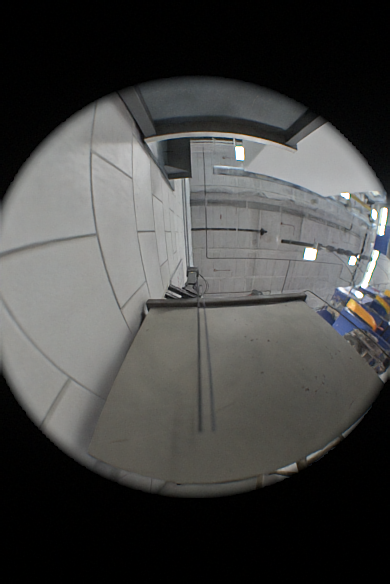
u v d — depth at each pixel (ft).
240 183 13.124
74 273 0.482
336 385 0.347
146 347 0.851
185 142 1.684
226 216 15.572
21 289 0.194
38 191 0.182
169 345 0.878
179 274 4.187
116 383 0.549
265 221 15.550
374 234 9.866
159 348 0.848
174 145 1.717
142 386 0.562
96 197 0.553
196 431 0.347
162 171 1.749
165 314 1.246
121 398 0.468
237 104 0.400
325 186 2.126
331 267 18.357
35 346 0.221
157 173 1.638
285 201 13.545
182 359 0.763
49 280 0.329
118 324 0.881
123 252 0.994
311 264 18.385
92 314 0.609
